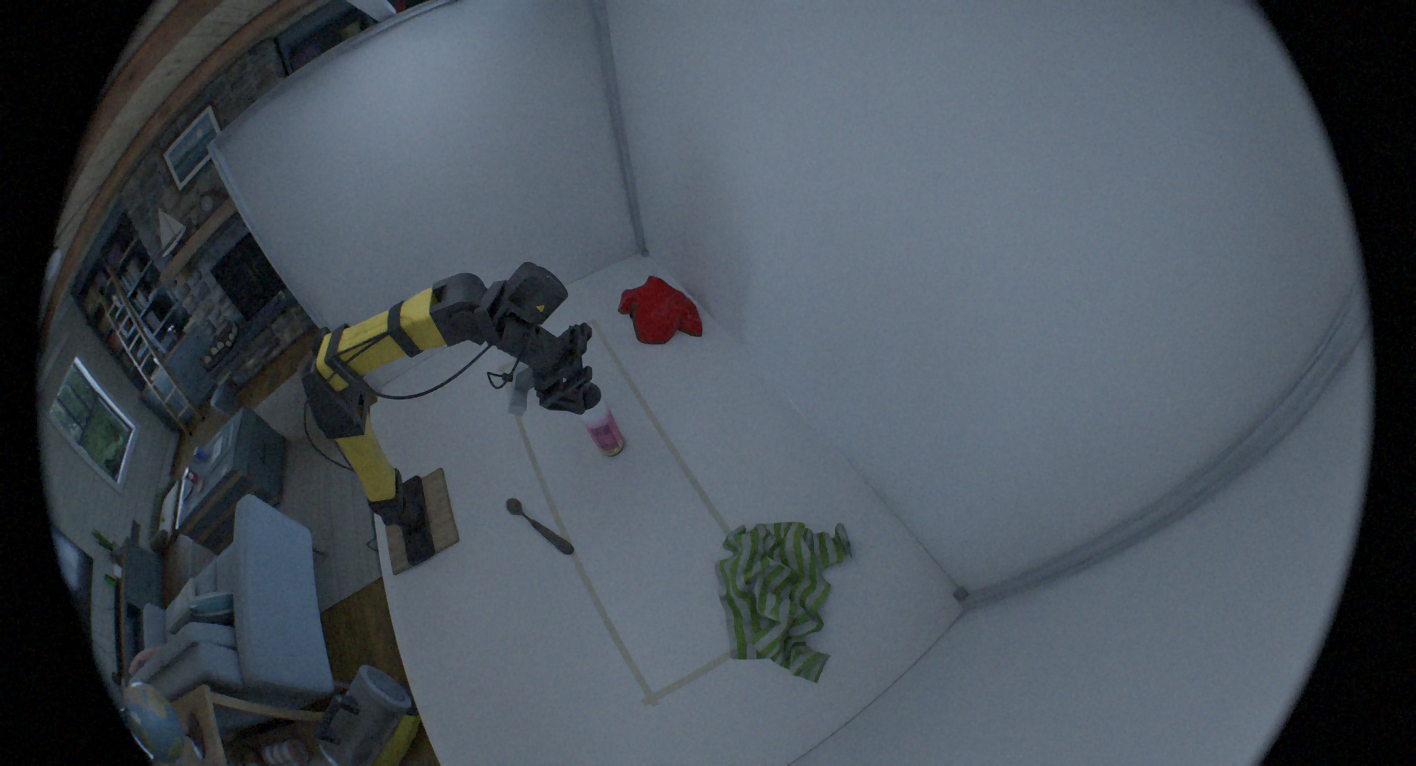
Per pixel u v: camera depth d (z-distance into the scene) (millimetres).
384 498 534
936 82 247
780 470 714
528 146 767
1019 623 319
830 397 670
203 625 408
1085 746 92
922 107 275
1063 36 128
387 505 546
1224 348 112
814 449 734
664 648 535
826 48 316
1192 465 156
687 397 827
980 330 346
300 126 399
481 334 429
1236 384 105
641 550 637
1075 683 153
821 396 695
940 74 238
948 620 512
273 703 578
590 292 1065
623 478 722
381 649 1108
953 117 255
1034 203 232
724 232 714
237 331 2113
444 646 519
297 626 847
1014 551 402
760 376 849
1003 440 370
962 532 491
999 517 412
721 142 571
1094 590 228
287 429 1859
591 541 649
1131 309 188
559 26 599
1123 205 161
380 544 636
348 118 467
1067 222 213
